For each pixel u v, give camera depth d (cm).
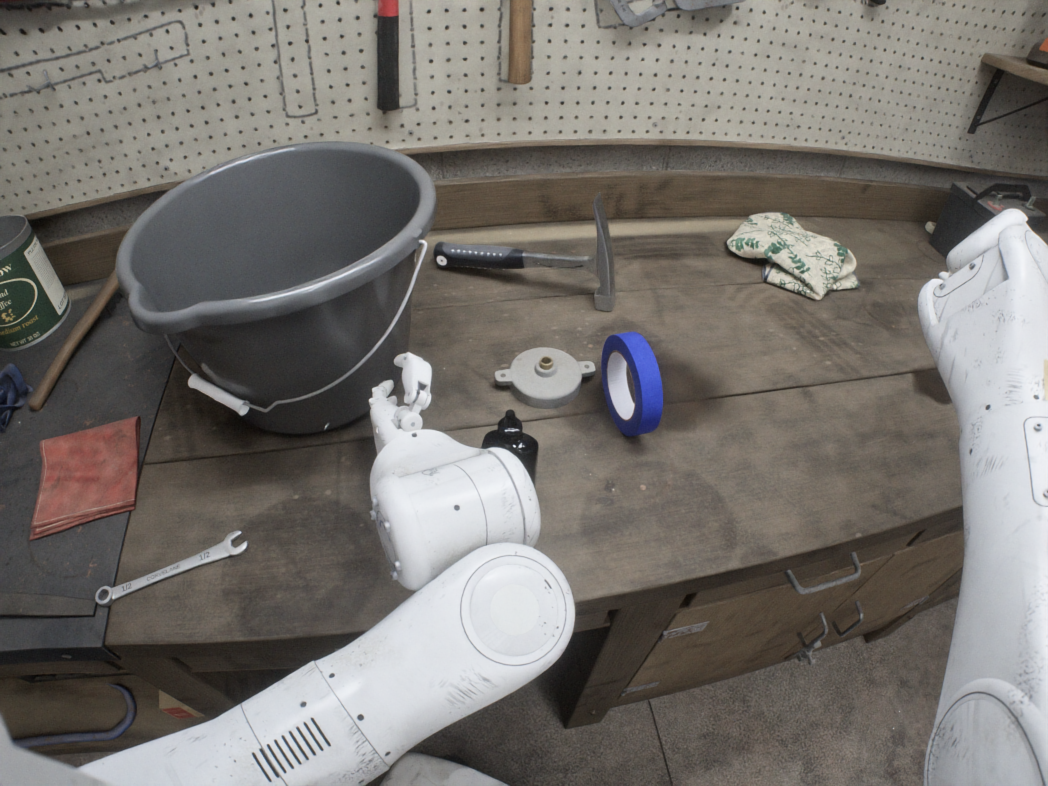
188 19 63.3
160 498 58.4
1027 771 16.1
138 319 43.0
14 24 58.2
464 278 87.3
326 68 74.1
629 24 74.1
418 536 33.4
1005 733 17.5
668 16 76.4
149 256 54.7
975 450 26.9
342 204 70.2
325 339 52.4
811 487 62.6
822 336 81.3
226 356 50.9
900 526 59.2
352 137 83.0
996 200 87.5
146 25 62.2
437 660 30.0
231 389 56.6
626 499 61.2
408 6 69.9
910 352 80.0
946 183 110.1
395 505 33.9
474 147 88.0
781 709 124.5
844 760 114.1
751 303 85.9
